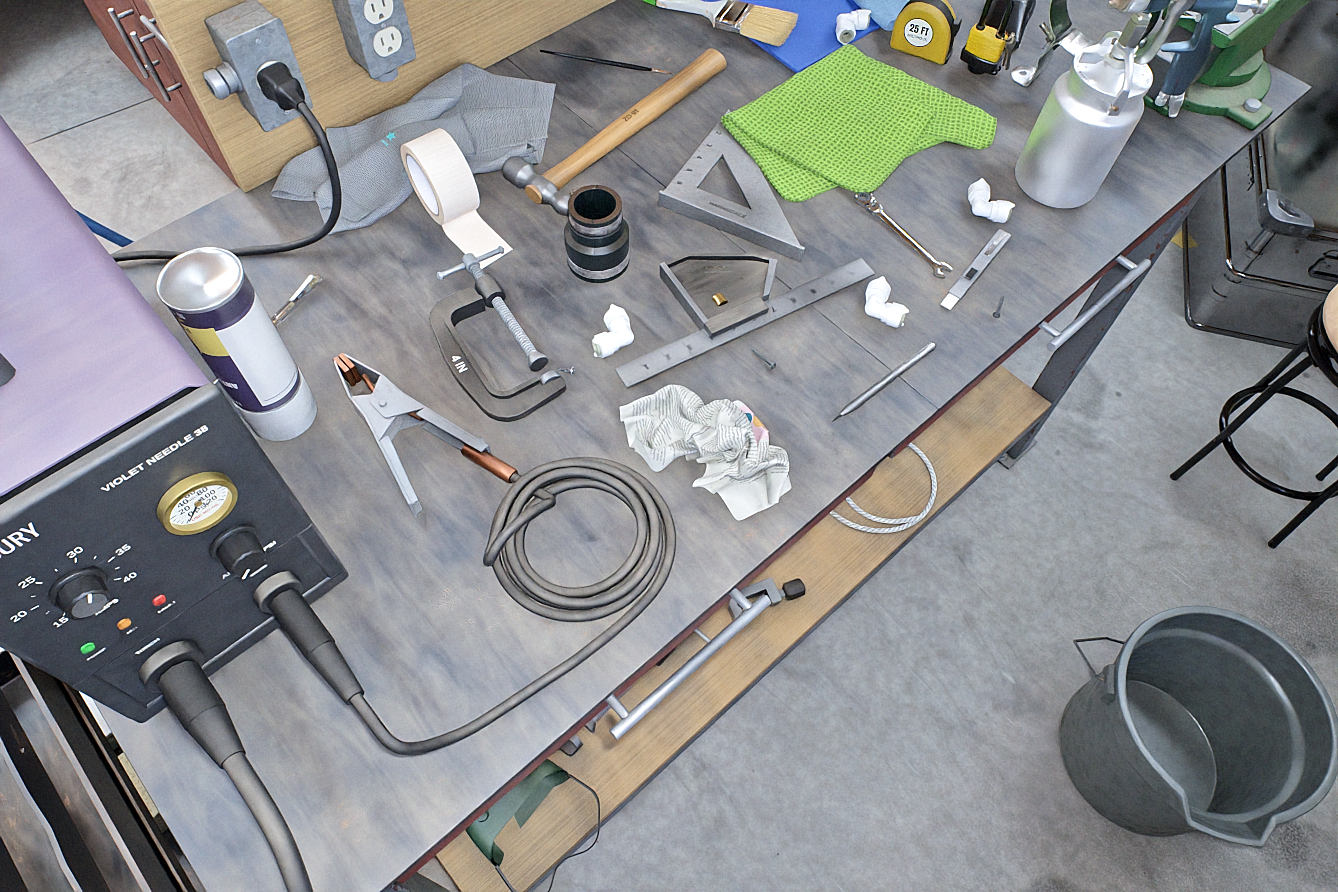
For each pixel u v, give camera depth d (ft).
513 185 3.518
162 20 2.858
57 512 1.758
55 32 8.520
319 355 3.095
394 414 2.880
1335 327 4.974
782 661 5.622
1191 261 7.222
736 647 4.915
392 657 2.575
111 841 3.334
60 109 7.993
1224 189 6.905
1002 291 3.298
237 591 2.329
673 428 2.888
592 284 3.276
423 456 2.905
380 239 3.365
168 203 7.454
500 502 2.828
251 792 2.141
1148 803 4.740
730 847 5.081
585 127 3.691
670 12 4.080
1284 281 6.445
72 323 1.917
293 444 2.918
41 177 2.164
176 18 2.883
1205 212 7.175
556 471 2.786
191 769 2.412
